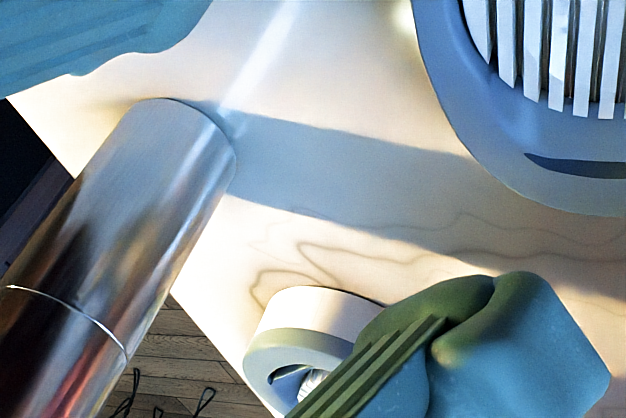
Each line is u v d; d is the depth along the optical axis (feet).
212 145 0.859
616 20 0.522
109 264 0.718
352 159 0.851
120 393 8.871
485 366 0.195
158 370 7.928
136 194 0.769
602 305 0.909
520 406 0.195
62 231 0.729
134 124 0.837
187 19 0.247
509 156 0.617
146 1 0.229
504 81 0.588
